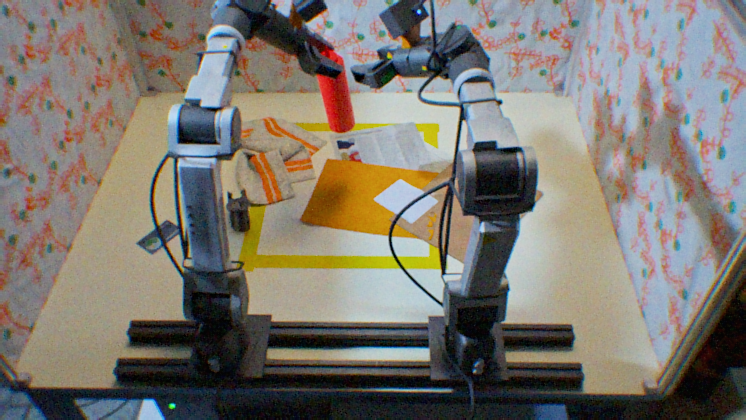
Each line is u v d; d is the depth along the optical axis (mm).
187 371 1088
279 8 1535
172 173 1492
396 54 1053
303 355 1148
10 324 1124
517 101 1665
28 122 1176
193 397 1148
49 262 1251
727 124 897
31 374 1130
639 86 1214
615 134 1341
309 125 1609
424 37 1113
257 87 1698
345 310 1215
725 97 903
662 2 1114
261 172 1452
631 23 1256
